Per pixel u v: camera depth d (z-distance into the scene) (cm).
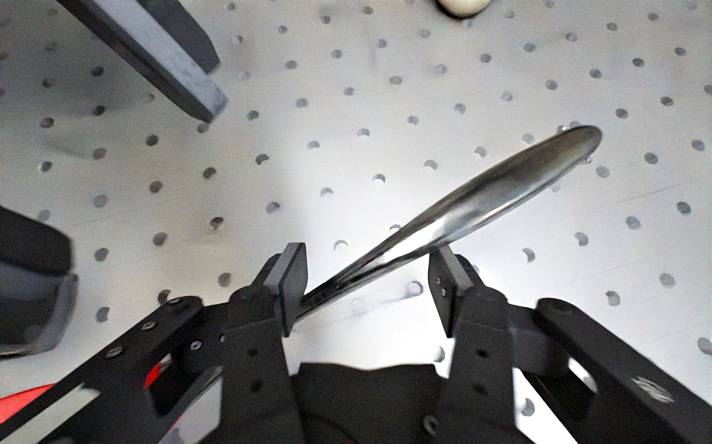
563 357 8.0
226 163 27.7
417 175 27.1
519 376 22.0
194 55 6.1
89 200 26.7
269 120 29.0
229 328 7.5
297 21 32.9
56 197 26.8
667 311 23.3
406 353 22.6
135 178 27.3
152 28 5.2
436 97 29.6
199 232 25.7
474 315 8.0
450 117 28.9
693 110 28.8
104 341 23.1
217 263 24.8
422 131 28.4
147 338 7.2
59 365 22.6
